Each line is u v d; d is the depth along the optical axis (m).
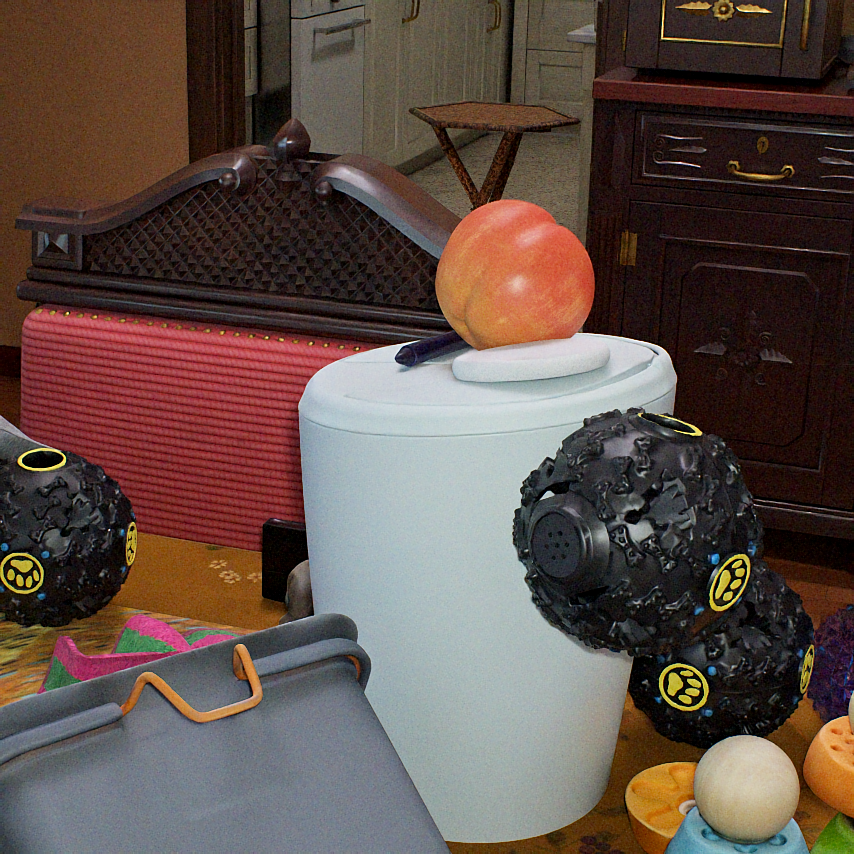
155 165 3.790
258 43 5.378
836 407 2.970
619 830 0.876
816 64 2.833
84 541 1.034
